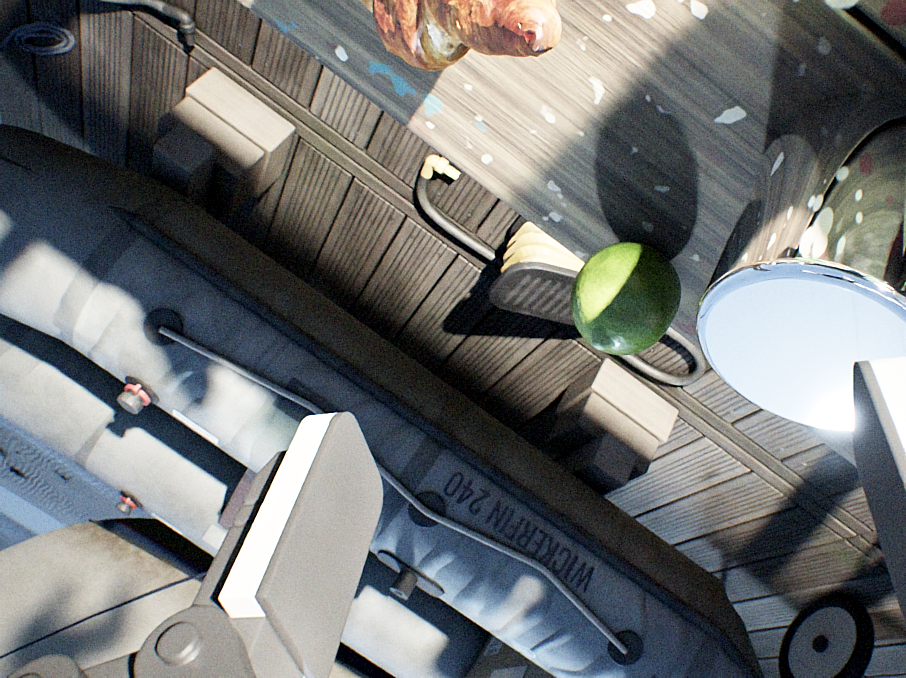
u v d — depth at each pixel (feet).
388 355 5.290
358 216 6.432
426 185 5.707
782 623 8.163
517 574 5.053
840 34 1.001
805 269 0.853
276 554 0.359
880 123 0.990
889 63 1.000
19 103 7.592
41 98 7.340
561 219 1.457
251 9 1.432
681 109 1.180
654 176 1.291
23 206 4.779
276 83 5.727
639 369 6.091
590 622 5.113
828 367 0.935
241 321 4.876
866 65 1.014
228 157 5.664
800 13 1.005
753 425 6.075
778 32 1.035
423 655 7.589
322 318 5.157
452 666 7.618
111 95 6.785
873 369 0.375
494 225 5.761
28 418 7.078
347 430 0.437
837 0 0.972
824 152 0.979
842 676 6.568
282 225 7.040
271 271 5.205
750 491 6.722
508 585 5.063
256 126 5.826
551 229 1.488
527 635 5.184
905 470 0.324
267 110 5.922
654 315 1.280
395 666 7.676
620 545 5.324
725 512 7.135
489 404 7.662
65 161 5.031
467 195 5.661
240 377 4.835
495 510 5.049
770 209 0.953
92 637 13.858
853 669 6.549
